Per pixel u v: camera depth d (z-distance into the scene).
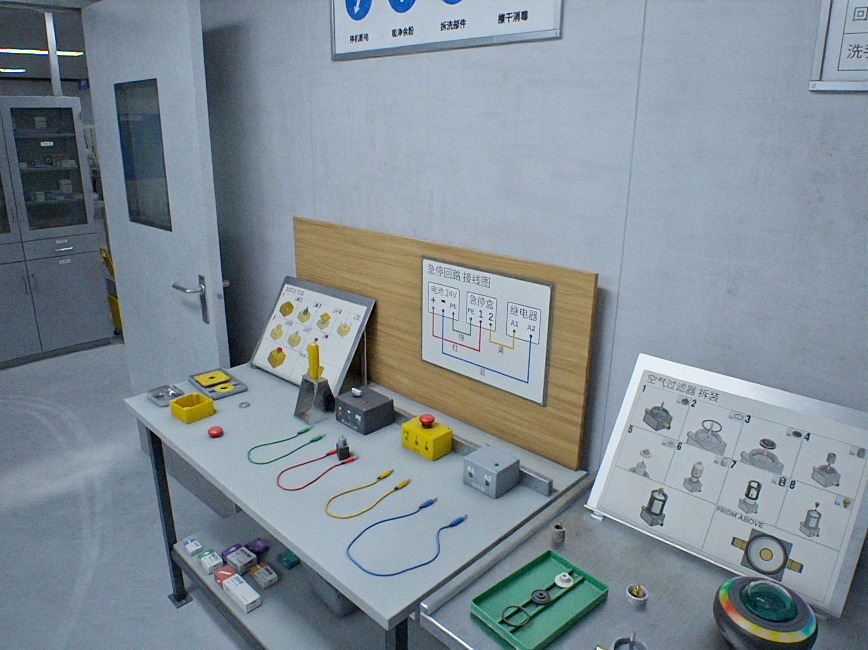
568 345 1.416
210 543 2.007
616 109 1.274
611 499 1.186
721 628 0.872
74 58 7.204
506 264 1.494
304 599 1.775
